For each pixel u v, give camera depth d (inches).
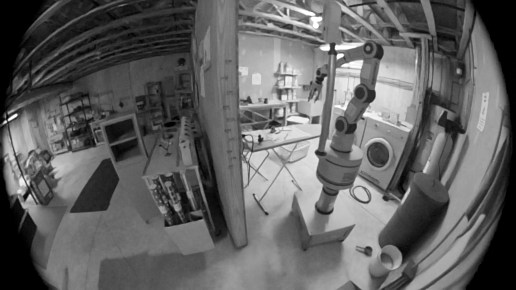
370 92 27.84
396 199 60.18
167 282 30.67
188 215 38.03
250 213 63.91
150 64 136.63
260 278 36.79
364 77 27.93
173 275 33.79
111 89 122.09
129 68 125.40
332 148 40.51
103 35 56.11
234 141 30.81
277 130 61.93
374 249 39.00
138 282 26.49
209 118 37.84
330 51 27.78
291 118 135.07
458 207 10.88
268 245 48.95
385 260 29.68
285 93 137.07
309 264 40.20
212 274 37.09
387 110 70.99
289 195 74.25
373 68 25.24
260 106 107.44
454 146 30.78
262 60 120.19
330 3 21.47
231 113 28.30
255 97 112.71
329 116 33.76
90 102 110.48
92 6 16.83
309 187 79.15
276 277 36.92
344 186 37.77
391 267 26.13
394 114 65.11
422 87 42.43
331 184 39.05
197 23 46.24
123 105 137.10
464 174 13.52
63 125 90.30
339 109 93.02
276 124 133.62
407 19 39.06
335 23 23.98
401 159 64.67
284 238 51.55
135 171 44.45
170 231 32.82
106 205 53.76
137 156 43.97
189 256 42.21
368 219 53.58
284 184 82.42
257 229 55.95
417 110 48.50
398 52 63.69
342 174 36.41
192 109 108.86
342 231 42.42
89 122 111.77
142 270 31.51
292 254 44.78
